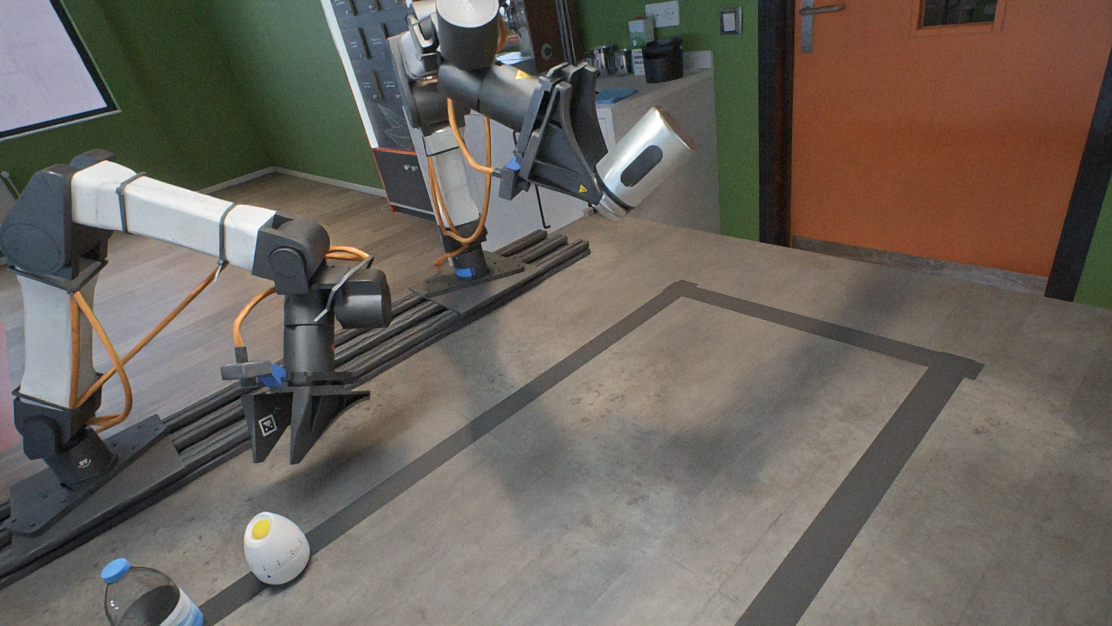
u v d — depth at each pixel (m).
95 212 0.612
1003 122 1.776
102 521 0.774
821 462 0.659
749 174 2.353
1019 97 1.721
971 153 1.872
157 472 0.805
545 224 2.475
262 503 0.767
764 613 0.524
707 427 0.739
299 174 6.109
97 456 0.796
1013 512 0.564
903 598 0.513
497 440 0.790
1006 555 0.530
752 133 2.260
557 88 0.538
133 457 0.836
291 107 5.447
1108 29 1.527
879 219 2.177
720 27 2.146
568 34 1.253
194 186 6.170
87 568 0.723
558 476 0.713
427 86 0.853
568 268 1.214
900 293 0.917
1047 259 1.859
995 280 1.993
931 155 1.956
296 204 5.199
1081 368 0.711
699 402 0.783
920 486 0.608
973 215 1.950
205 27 5.881
